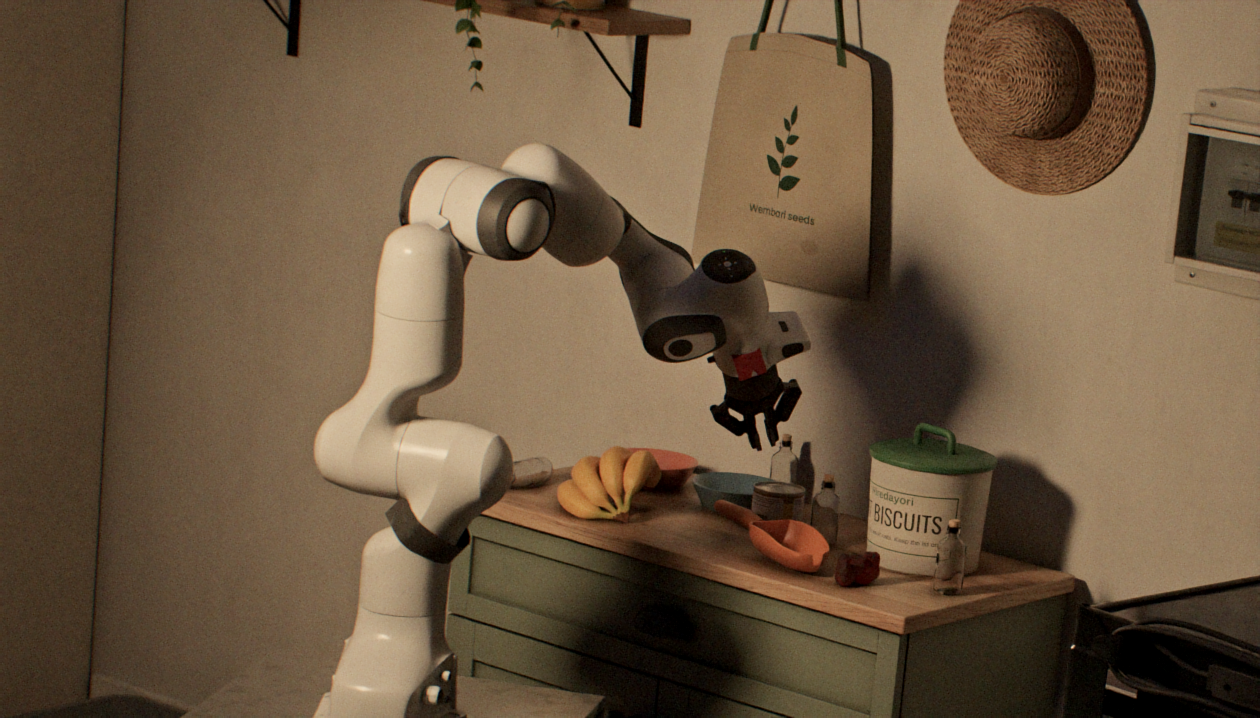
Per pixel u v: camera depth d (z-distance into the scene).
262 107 5.886
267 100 5.878
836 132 5.161
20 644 6.120
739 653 4.919
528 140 5.568
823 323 5.282
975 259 5.113
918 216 5.161
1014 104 4.915
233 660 6.083
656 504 5.203
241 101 5.912
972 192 5.102
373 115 5.748
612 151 5.474
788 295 5.313
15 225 5.919
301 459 5.934
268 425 5.968
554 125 5.534
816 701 4.842
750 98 5.233
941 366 5.170
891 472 4.929
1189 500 4.956
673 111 5.396
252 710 4.567
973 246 5.112
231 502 6.040
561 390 5.591
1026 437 5.099
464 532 4.601
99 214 6.059
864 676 4.800
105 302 6.111
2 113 5.849
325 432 4.534
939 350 5.168
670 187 5.417
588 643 5.064
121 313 6.136
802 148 5.191
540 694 4.770
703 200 5.319
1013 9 4.988
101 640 6.263
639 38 5.407
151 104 6.032
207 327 6.022
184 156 6.003
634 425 5.515
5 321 5.944
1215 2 4.838
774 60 5.205
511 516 5.101
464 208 4.453
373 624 4.552
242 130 5.919
